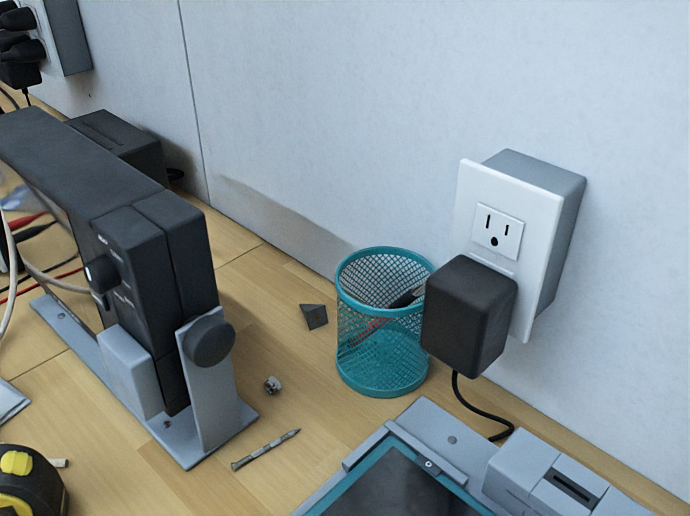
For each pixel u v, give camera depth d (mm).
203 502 427
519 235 370
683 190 339
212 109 648
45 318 571
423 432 468
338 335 562
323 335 562
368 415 488
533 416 489
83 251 399
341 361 531
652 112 333
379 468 428
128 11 682
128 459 455
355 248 577
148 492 433
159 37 660
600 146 362
